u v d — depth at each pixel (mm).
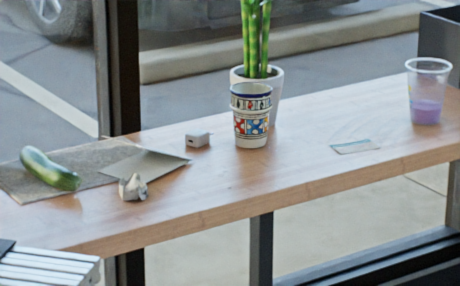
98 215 2028
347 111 2521
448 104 2565
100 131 2576
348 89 2658
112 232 1965
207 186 2145
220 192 2120
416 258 3141
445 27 2654
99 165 2226
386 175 2272
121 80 2452
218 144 2340
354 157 2278
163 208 2055
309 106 2551
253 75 2396
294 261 3875
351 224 4140
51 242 1930
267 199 2121
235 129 2317
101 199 2090
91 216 2024
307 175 2194
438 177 4534
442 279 3195
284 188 2139
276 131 2408
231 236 4048
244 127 2298
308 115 2498
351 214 4218
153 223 1999
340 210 4249
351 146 2331
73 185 2089
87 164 2230
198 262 3866
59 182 2096
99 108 2557
